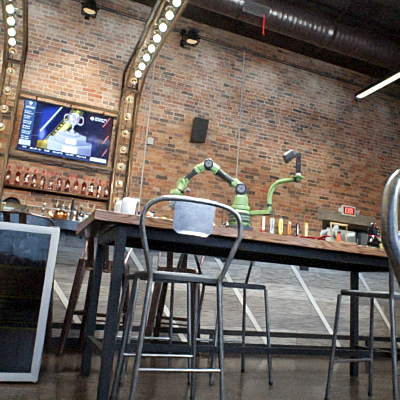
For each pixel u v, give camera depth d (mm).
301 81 9153
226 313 4442
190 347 2609
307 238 2558
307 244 2550
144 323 1880
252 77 8699
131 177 7421
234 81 8522
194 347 2319
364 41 6843
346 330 4960
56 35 7330
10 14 5747
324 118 9225
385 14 7787
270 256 3300
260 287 2964
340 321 4949
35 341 2413
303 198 8689
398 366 4201
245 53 8729
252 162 8377
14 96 6913
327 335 4638
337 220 8909
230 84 8476
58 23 7377
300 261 3393
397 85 10216
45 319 2448
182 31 8200
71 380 2535
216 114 8249
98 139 6948
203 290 3179
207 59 8371
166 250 2999
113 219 2145
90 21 7599
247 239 2418
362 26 8174
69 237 3985
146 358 3520
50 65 7210
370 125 9688
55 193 6796
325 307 4904
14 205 6115
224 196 8031
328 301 4932
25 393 2173
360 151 9454
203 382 2765
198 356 3834
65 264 3934
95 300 2762
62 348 3265
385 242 652
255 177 8348
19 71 6628
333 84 9474
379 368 3971
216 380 2860
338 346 4877
